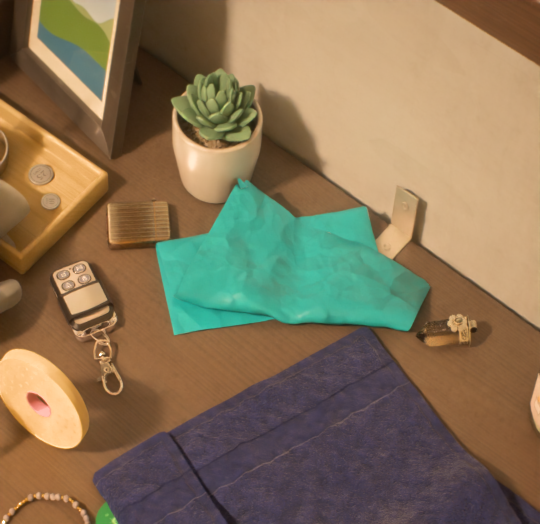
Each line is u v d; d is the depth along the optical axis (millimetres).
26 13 1365
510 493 1145
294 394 1189
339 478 1146
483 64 1143
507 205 1208
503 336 1241
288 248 1276
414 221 1284
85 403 1181
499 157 1185
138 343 1219
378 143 1279
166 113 1378
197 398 1189
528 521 1131
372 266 1262
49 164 1327
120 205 1294
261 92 1355
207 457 1148
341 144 1315
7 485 1133
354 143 1302
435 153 1235
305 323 1239
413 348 1229
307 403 1186
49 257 1269
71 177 1319
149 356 1212
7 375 1124
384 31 1200
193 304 1244
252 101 1287
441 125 1212
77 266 1248
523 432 1185
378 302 1234
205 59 1388
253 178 1334
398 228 1303
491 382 1212
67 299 1224
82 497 1130
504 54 1122
